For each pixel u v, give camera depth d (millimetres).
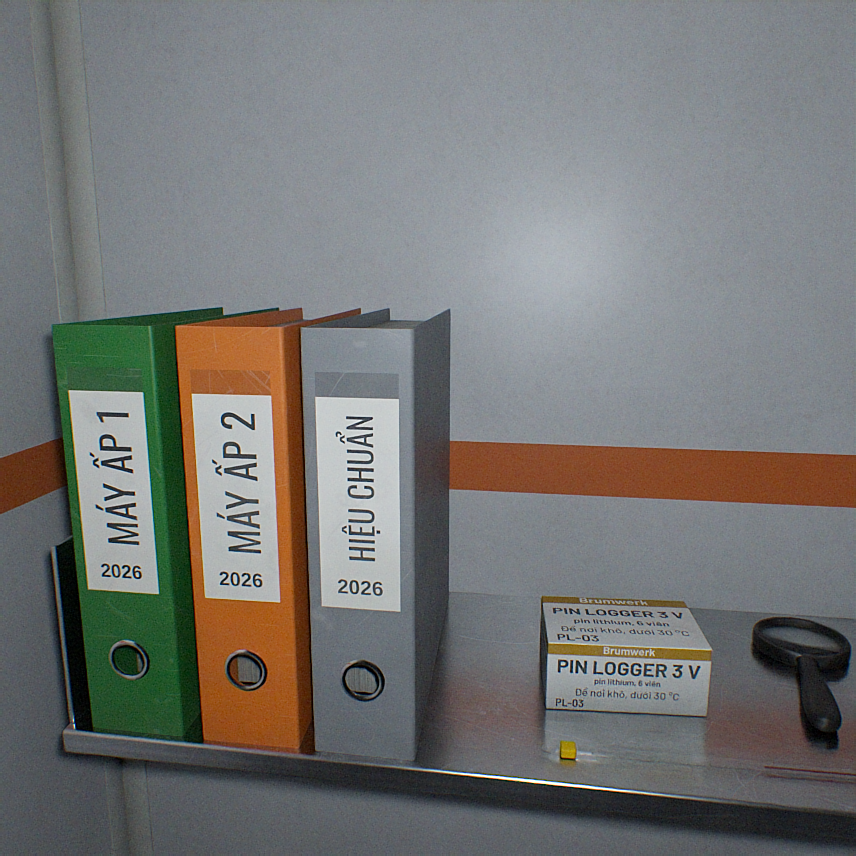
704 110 703
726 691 640
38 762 804
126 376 523
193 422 521
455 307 777
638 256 738
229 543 536
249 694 560
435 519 657
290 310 747
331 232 782
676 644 598
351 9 735
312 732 583
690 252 730
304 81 756
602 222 737
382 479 508
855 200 698
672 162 716
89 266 831
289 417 519
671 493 779
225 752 565
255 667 632
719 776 532
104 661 575
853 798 509
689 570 794
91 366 526
